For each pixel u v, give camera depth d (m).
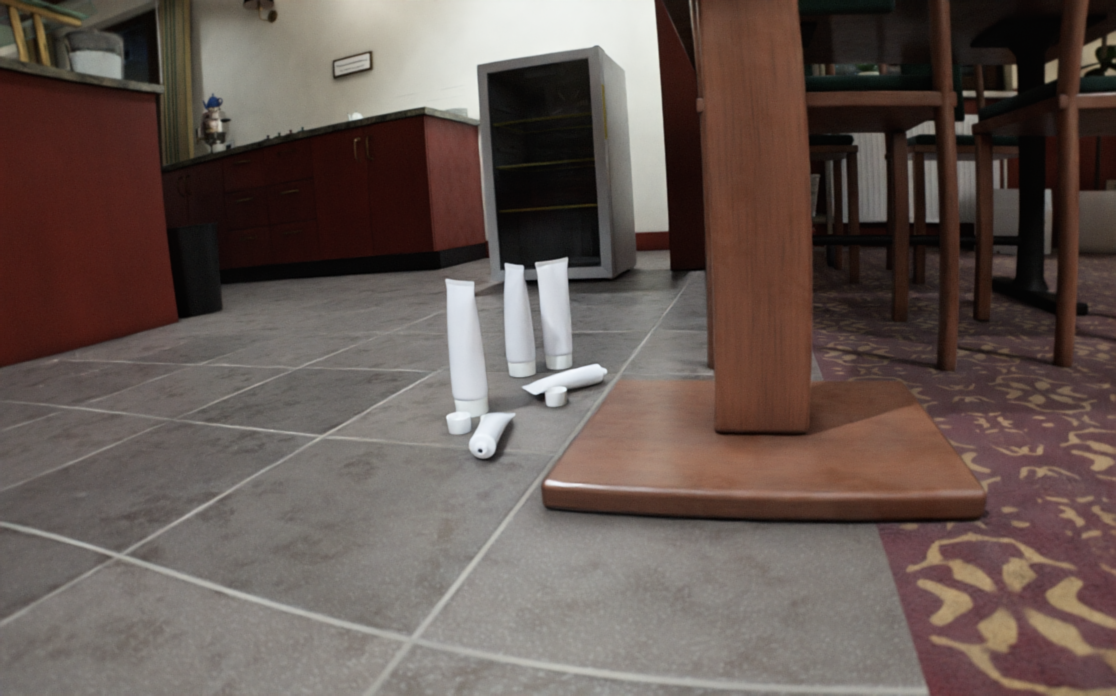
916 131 2.936
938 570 0.395
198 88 4.244
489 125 2.215
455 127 3.414
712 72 0.551
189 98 4.098
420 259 3.316
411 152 3.130
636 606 0.404
